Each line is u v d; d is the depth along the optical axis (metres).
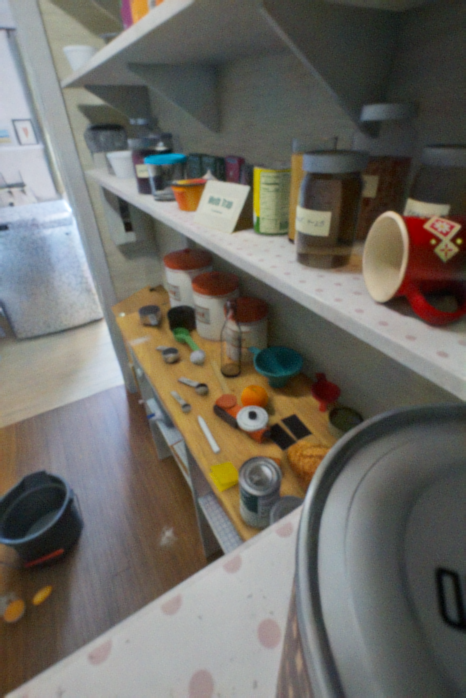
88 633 1.205
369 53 0.470
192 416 0.849
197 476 1.074
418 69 0.471
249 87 0.788
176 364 1.031
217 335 1.111
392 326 0.312
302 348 0.944
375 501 0.058
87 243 1.657
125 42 0.599
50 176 3.683
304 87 0.651
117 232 1.632
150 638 0.131
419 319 0.321
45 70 1.281
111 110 1.460
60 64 1.307
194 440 0.785
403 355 0.291
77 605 1.276
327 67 0.449
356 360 0.769
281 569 0.149
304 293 0.383
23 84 3.224
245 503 0.584
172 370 1.007
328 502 0.059
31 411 2.151
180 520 1.536
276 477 0.576
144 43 0.587
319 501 0.060
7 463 1.827
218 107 0.924
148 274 1.918
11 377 2.450
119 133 1.441
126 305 1.814
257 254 0.487
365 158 0.359
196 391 0.905
